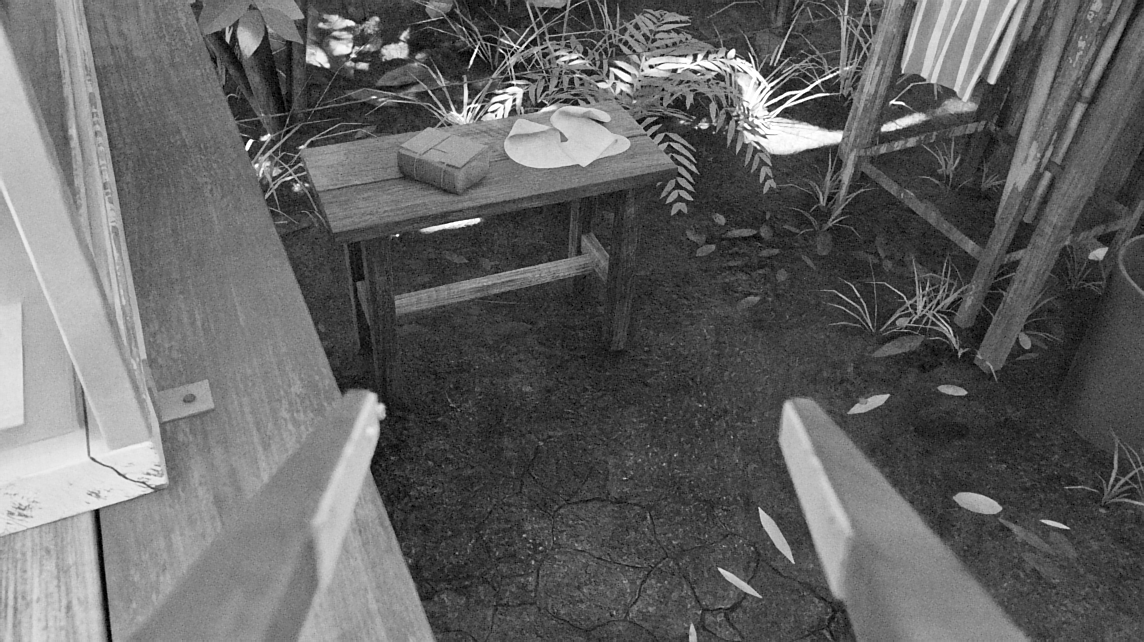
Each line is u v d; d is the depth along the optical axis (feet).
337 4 8.683
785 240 7.090
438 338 6.029
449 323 6.148
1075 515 5.174
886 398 5.804
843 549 0.439
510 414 5.541
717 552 4.858
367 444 0.539
